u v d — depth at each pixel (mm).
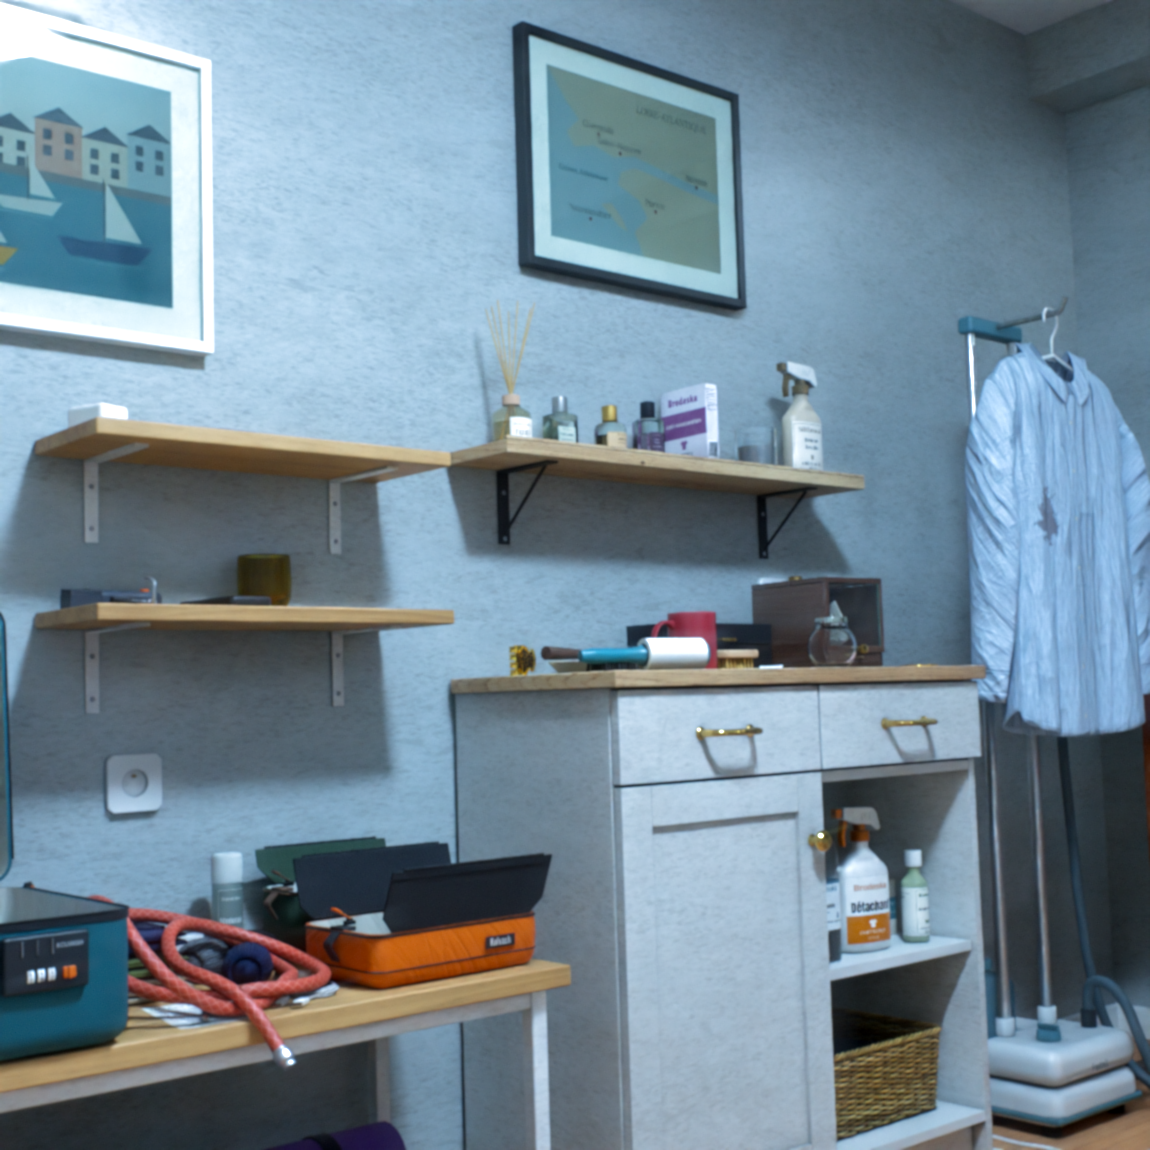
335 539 2420
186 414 2277
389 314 2531
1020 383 2985
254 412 2352
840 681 2553
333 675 2399
